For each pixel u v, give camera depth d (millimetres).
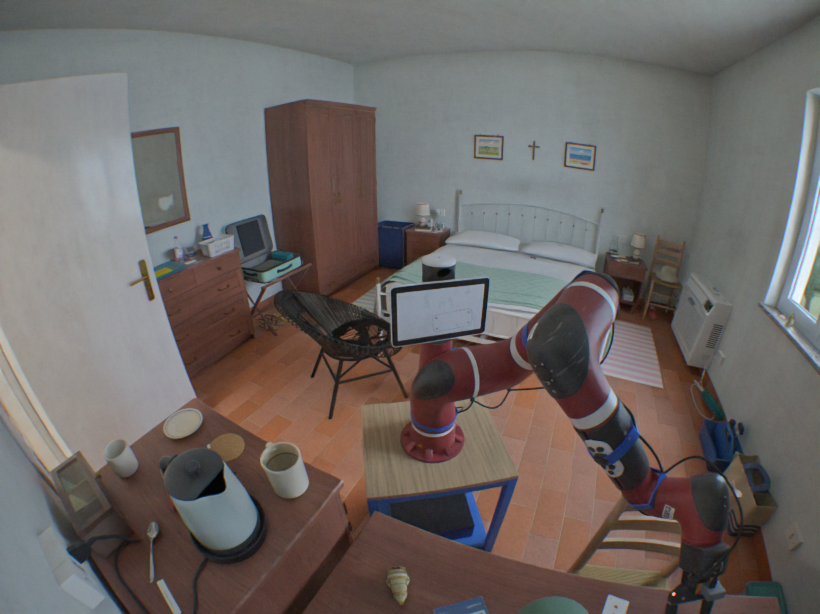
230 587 428
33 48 875
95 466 1281
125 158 1226
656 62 2363
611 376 2432
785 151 1225
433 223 4351
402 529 728
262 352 2758
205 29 1851
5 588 113
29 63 898
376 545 688
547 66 2941
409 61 3508
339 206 3465
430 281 829
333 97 3667
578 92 2937
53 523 360
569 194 3482
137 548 446
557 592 556
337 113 3040
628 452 490
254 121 2786
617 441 485
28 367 941
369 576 616
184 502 408
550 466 1732
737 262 1959
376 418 1193
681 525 439
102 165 1124
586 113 3006
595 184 3304
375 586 595
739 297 1888
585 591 546
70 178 993
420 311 844
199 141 2335
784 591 653
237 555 469
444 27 2466
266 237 3261
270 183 3171
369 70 3747
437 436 1009
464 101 3501
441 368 847
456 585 597
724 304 2008
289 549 521
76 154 983
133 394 1519
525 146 3460
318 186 3098
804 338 1139
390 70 3650
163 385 1709
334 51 3114
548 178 3509
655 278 3147
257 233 3181
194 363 2353
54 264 1018
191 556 464
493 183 3807
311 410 2161
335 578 606
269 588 487
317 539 626
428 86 3576
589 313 495
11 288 834
